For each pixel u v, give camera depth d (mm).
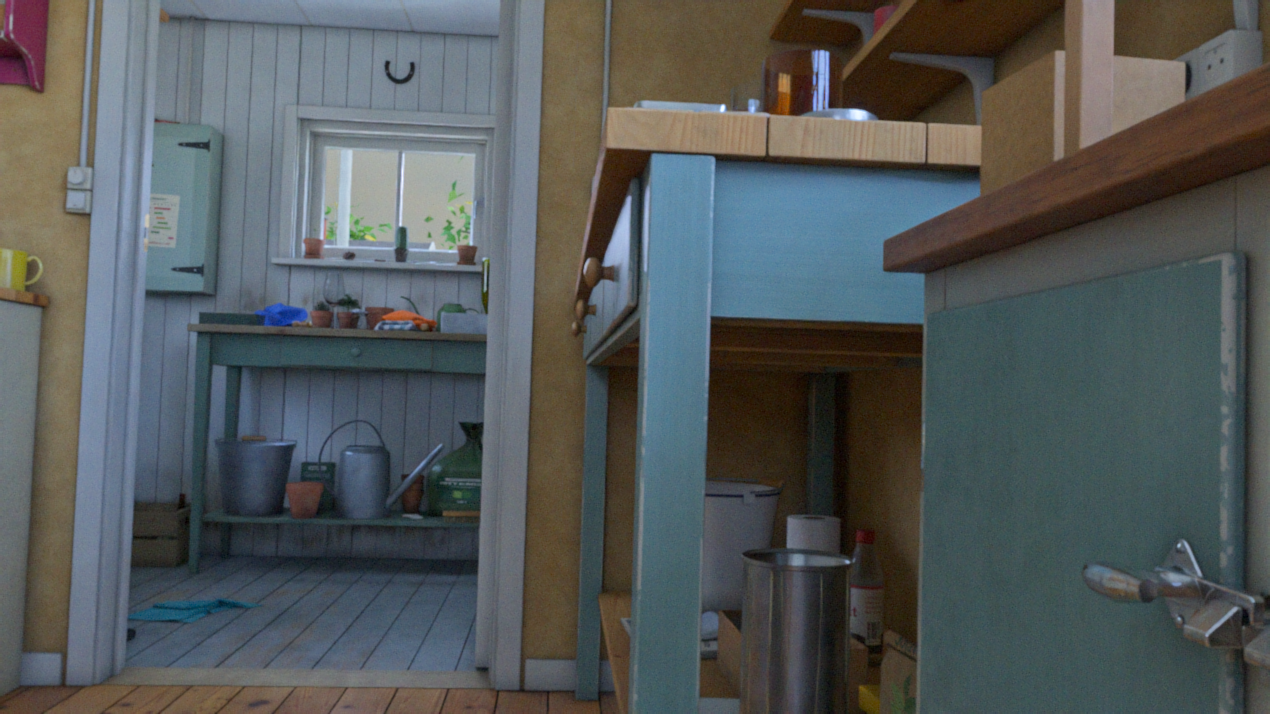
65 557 2244
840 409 2382
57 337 2262
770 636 901
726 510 1995
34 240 2267
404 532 4005
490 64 4108
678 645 754
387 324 3632
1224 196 398
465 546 4020
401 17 3934
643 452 759
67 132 2282
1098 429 466
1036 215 493
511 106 2430
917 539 1851
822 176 792
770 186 788
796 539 1824
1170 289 414
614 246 1063
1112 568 394
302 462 3855
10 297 2089
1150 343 427
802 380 2383
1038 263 551
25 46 2195
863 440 2196
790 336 1276
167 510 3916
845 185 793
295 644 2636
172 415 3958
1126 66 601
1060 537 497
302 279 4016
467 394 4046
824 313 787
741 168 787
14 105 2276
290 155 4022
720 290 782
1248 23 980
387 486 3712
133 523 3648
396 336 3592
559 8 2377
